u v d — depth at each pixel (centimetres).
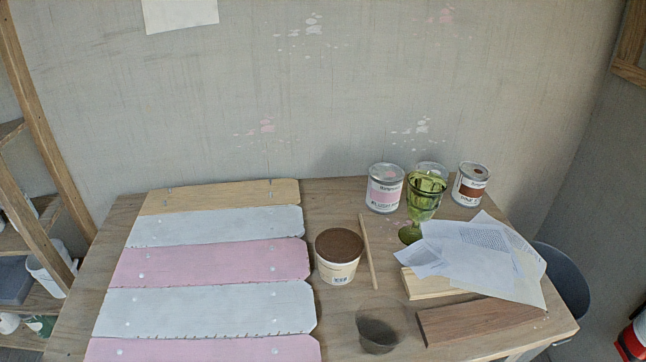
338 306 72.7
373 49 84.4
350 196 104.0
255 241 84.8
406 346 63.7
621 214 88.3
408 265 79.6
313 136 102.6
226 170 108.8
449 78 90.5
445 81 91.2
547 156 111.4
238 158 106.0
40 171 100.4
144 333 63.9
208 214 94.1
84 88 83.5
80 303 73.7
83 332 67.1
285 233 86.7
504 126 102.1
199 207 96.8
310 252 85.9
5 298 103.4
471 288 71.5
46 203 103.0
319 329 68.3
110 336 63.0
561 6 71.0
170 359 59.5
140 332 64.1
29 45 70.7
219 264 79.0
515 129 102.9
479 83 91.4
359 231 91.4
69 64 77.6
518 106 96.6
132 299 70.7
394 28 80.2
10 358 134.9
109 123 92.6
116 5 69.2
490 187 121.0
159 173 107.1
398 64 87.6
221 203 97.9
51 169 93.4
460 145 107.2
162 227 90.4
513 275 72.9
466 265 76.9
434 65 87.7
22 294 109.4
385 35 81.6
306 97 93.7
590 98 92.7
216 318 67.1
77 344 64.4
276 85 90.5
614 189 91.0
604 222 97.5
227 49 82.1
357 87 92.2
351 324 68.8
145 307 69.2
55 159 93.5
